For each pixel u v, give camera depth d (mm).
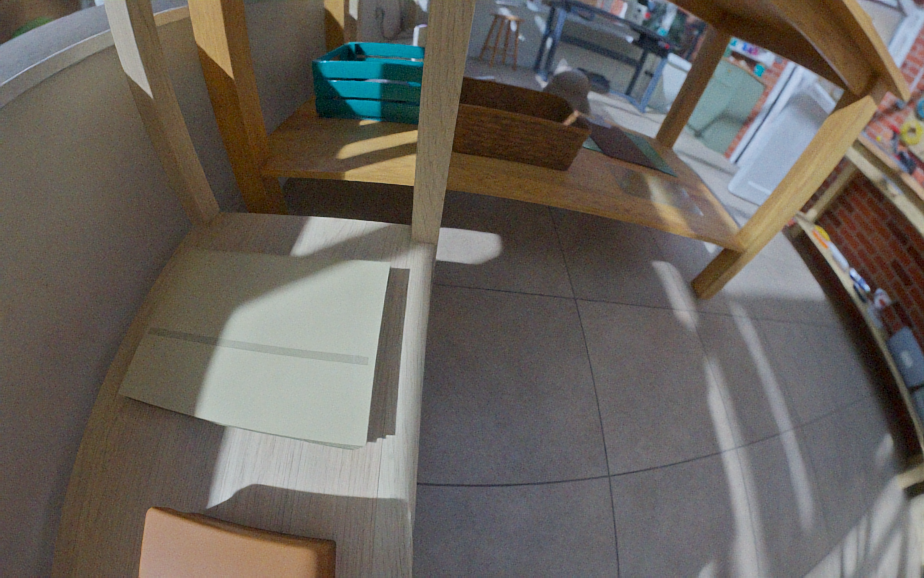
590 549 427
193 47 374
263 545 164
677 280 920
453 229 881
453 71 283
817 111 1025
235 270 365
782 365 764
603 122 1012
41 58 133
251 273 366
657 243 1030
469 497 473
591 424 584
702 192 860
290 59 760
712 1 586
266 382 286
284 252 438
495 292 762
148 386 247
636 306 811
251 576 146
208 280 346
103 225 292
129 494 191
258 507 234
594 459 538
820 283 1255
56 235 207
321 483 265
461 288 754
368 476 279
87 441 201
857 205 1049
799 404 667
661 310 819
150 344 276
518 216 968
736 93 1818
